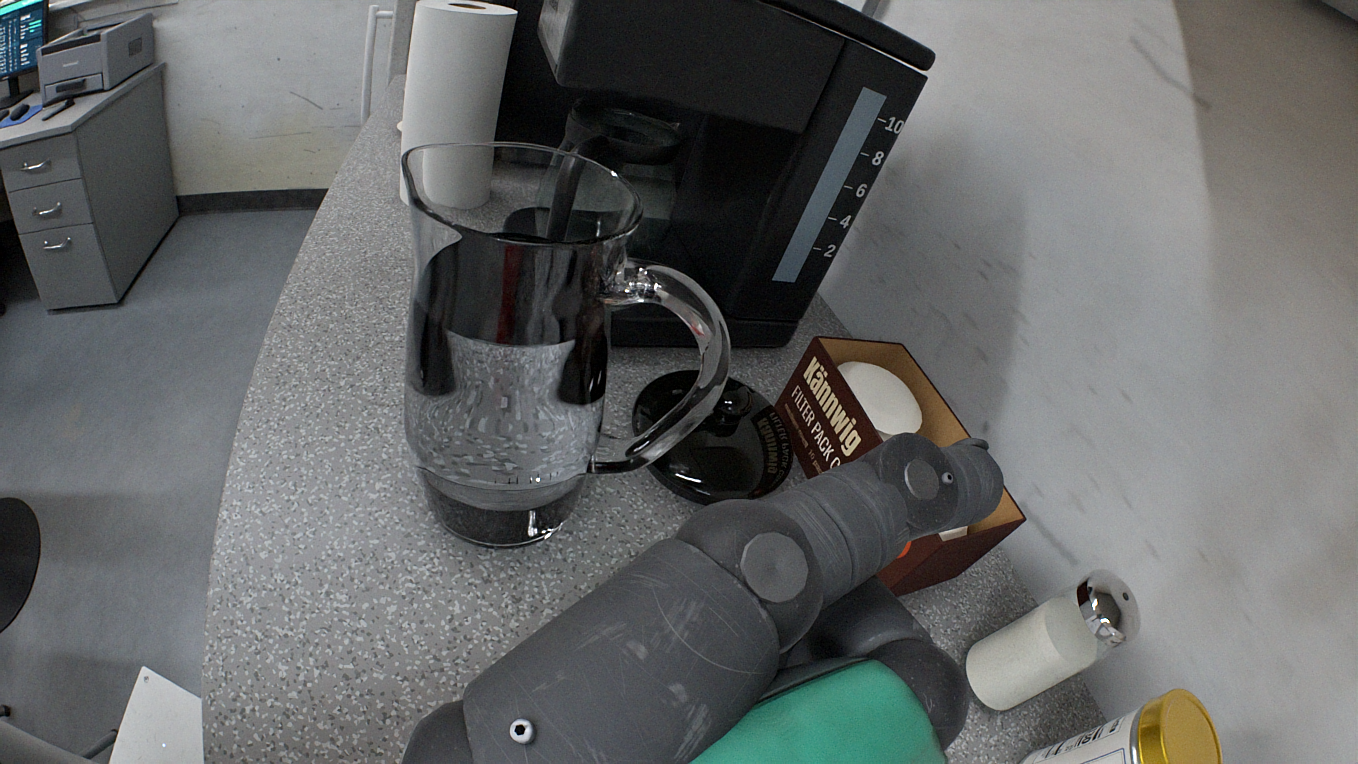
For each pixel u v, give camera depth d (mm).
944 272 541
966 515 116
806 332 604
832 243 465
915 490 105
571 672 62
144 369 1000
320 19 1290
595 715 58
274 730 168
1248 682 253
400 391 348
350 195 495
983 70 462
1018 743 307
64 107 606
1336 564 206
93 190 795
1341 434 212
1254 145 249
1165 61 296
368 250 442
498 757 53
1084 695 355
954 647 357
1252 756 231
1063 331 423
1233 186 272
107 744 393
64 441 716
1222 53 250
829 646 96
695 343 496
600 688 60
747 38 297
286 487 260
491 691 61
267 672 186
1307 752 189
